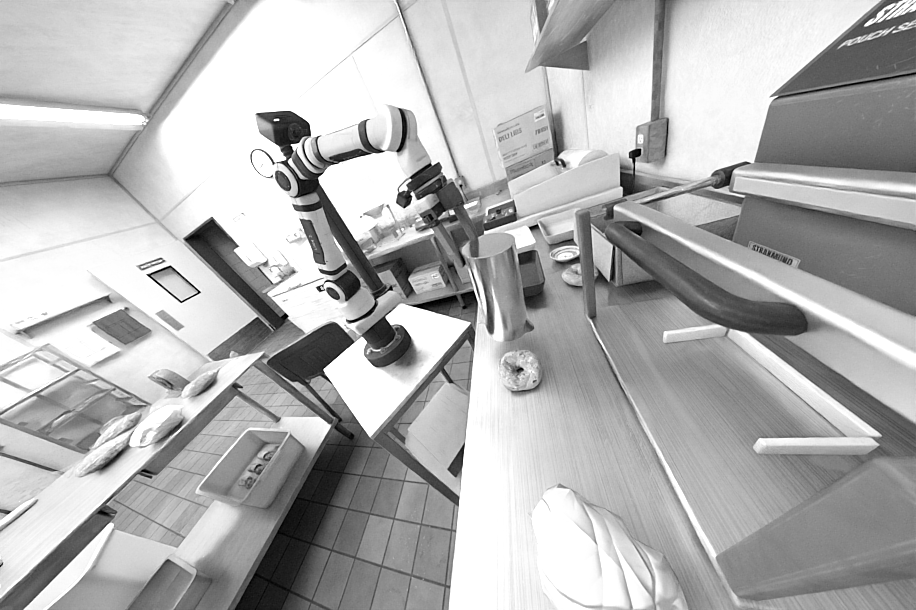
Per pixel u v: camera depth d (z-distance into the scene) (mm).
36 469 2049
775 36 368
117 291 2662
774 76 385
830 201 191
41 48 1404
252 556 928
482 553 262
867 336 98
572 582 182
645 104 728
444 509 1003
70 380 2326
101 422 2405
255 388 2683
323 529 1121
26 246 2256
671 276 170
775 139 257
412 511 1044
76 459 2250
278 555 1096
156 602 906
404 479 1179
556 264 724
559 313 542
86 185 2699
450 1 1511
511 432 364
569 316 521
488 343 555
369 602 841
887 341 93
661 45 582
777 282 135
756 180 246
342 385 723
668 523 225
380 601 833
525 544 254
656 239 241
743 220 321
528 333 529
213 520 1144
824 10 308
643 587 171
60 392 2257
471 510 300
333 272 585
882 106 178
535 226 1066
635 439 293
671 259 180
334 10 1633
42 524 648
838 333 107
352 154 370
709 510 207
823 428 218
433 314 866
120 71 1784
